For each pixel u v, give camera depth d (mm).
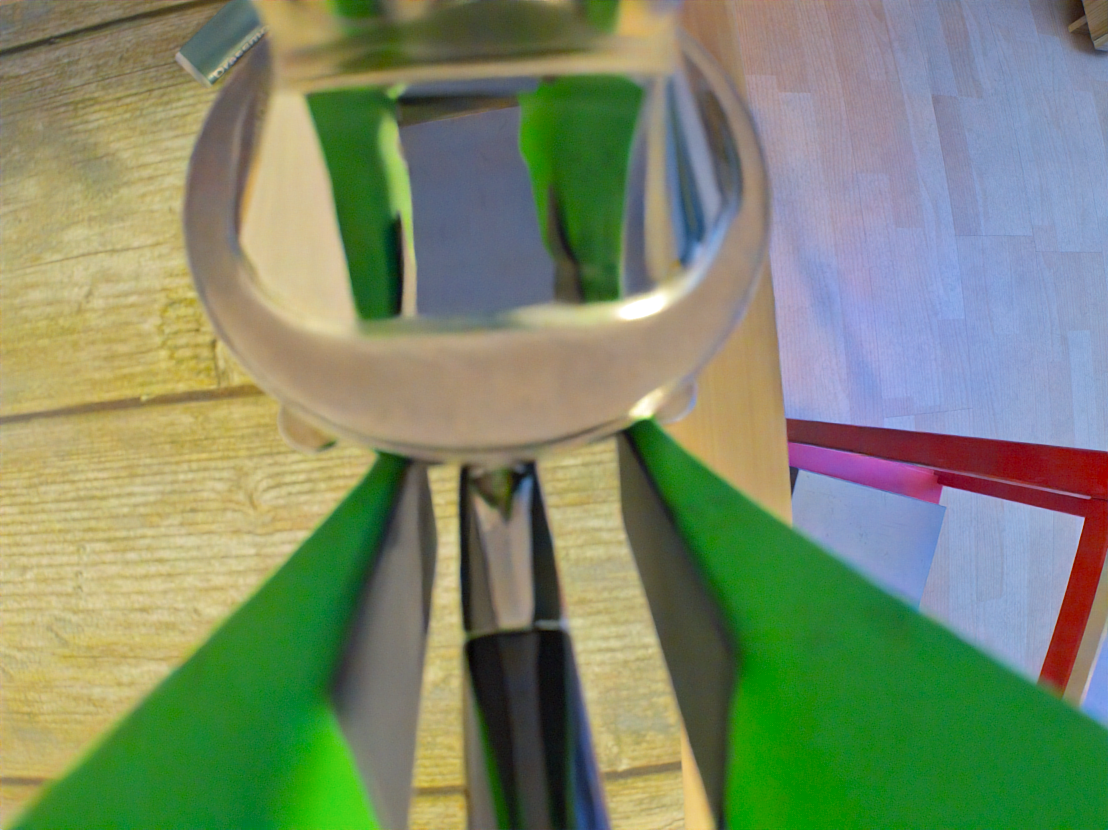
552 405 81
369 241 73
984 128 1212
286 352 79
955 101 1207
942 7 1202
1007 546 1234
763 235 89
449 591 192
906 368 1211
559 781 75
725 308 86
